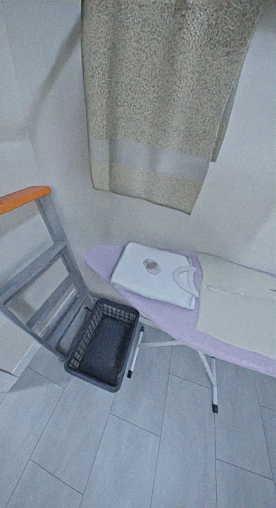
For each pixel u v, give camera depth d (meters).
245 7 0.126
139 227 0.620
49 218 0.659
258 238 0.482
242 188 0.414
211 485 0.551
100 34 0.173
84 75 0.207
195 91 0.185
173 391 0.832
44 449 0.593
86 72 0.202
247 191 0.414
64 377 0.831
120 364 0.911
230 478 0.568
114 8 0.155
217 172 0.412
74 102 0.418
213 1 0.130
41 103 0.446
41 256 0.643
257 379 0.899
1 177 0.483
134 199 0.551
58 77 0.388
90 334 0.959
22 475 0.520
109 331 1.070
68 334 1.024
